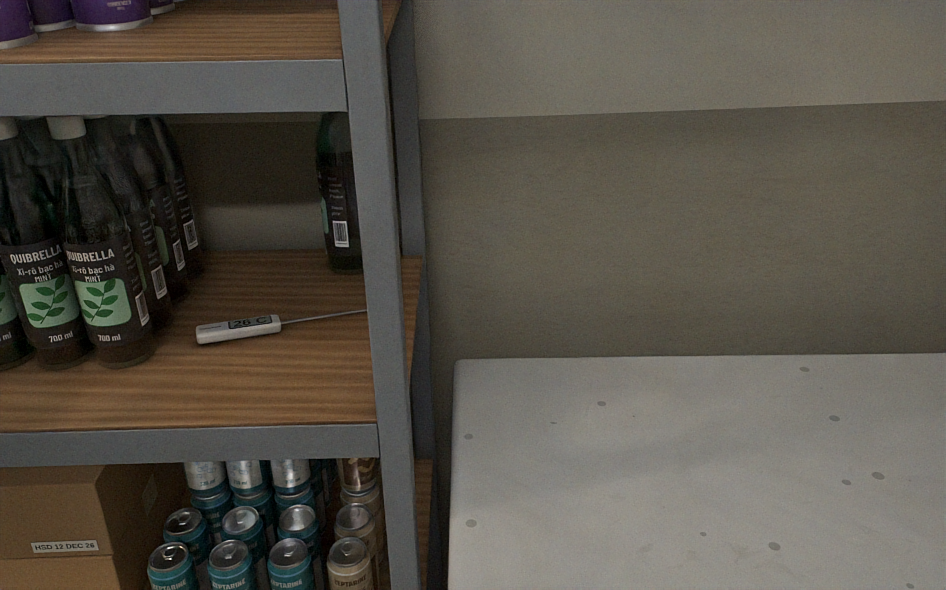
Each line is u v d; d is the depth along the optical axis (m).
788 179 1.275
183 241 1.211
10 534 1.132
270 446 0.948
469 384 1.245
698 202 1.294
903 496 1.022
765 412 1.169
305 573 1.105
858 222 1.306
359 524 1.152
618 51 1.189
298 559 1.103
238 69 0.748
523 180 1.281
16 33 0.791
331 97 0.758
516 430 1.147
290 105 0.762
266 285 1.222
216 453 0.953
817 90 1.212
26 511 1.114
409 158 1.220
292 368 1.029
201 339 1.070
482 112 1.232
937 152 1.253
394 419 0.928
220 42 0.794
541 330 1.408
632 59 1.194
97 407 0.974
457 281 1.366
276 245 1.341
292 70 0.747
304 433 0.939
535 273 1.357
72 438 0.945
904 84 1.207
